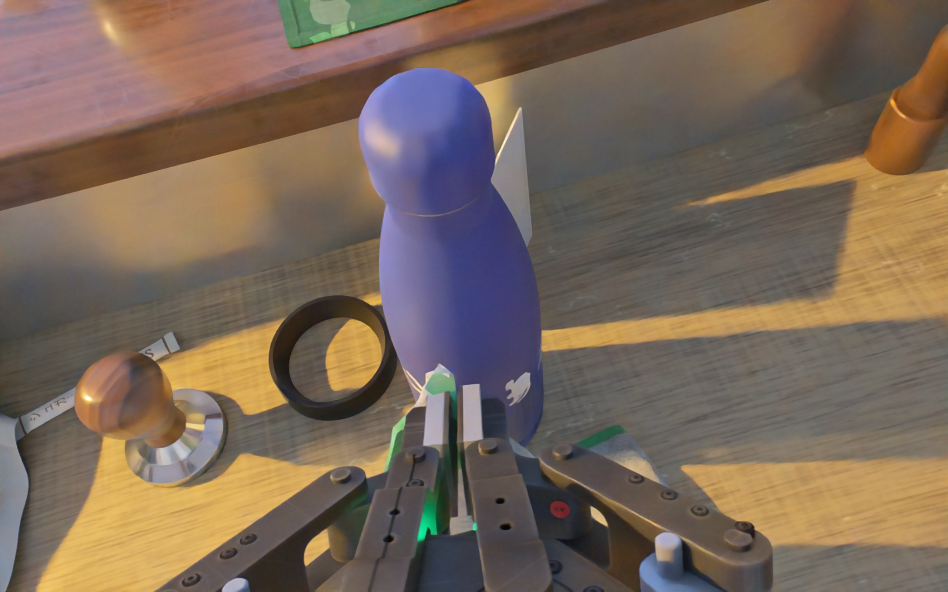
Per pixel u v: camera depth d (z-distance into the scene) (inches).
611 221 20.62
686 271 19.63
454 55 16.01
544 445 17.72
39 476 18.68
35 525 18.09
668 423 17.70
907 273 18.99
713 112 20.54
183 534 17.60
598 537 7.51
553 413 18.09
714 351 18.46
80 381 15.95
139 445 18.12
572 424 17.91
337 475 7.53
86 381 15.78
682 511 6.50
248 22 16.60
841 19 18.92
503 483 6.81
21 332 20.60
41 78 16.32
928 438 17.00
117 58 16.42
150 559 17.40
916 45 20.52
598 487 6.94
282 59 15.93
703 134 21.21
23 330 20.55
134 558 17.45
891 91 21.80
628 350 18.70
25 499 18.29
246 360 19.65
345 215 20.02
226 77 15.83
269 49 16.12
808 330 18.50
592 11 16.05
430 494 7.01
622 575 6.90
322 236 20.50
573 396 18.25
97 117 15.60
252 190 18.37
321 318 19.72
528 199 19.25
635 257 19.99
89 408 15.60
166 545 17.52
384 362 18.33
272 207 19.04
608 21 16.38
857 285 18.96
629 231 20.41
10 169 15.57
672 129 20.67
